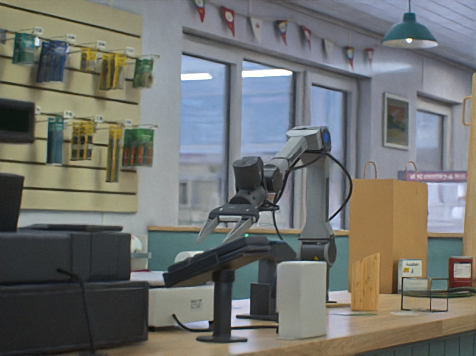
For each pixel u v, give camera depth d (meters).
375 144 7.763
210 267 2.073
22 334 1.744
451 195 9.211
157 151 5.634
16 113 1.817
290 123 7.130
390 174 7.971
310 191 3.041
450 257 3.768
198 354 1.876
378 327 2.432
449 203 7.599
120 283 1.955
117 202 5.328
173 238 5.493
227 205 2.667
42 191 4.884
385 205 3.642
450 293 3.460
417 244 3.824
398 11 6.955
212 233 5.393
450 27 7.463
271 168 2.794
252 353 1.939
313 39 7.012
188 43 6.027
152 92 5.599
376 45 7.769
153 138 5.338
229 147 6.436
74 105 5.065
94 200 5.184
